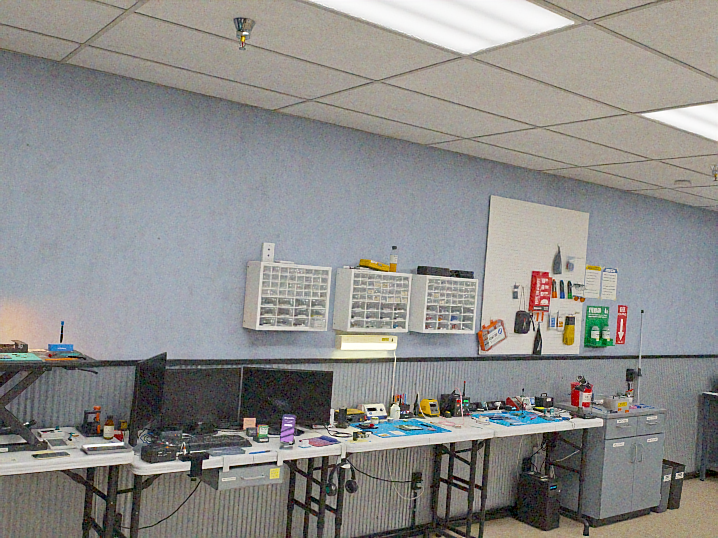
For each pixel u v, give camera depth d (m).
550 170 5.707
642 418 5.834
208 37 3.035
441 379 5.228
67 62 3.603
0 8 2.869
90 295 3.740
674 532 5.635
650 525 5.763
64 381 3.659
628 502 5.759
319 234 4.575
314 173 4.535
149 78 3.796
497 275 5.544
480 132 4.513
